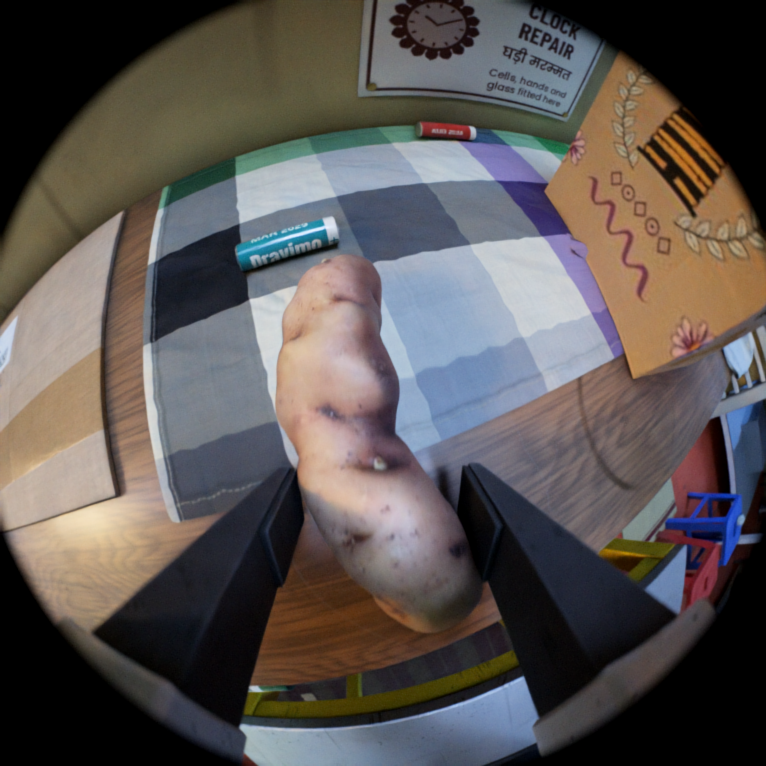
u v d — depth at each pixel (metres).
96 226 0.142
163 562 0.091
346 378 0.080
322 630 0.091
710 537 0.714
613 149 0.096
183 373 0.116
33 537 0.071
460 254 0.146
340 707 0.125
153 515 0.097
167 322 0.123
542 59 0.115
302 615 0.093
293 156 0.165
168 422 0.109
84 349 0.110
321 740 0.090
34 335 0.107
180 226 0.141
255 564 0.053
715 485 0.981
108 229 0.136
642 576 0.158
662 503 0.934
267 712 0.111
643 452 0.124
